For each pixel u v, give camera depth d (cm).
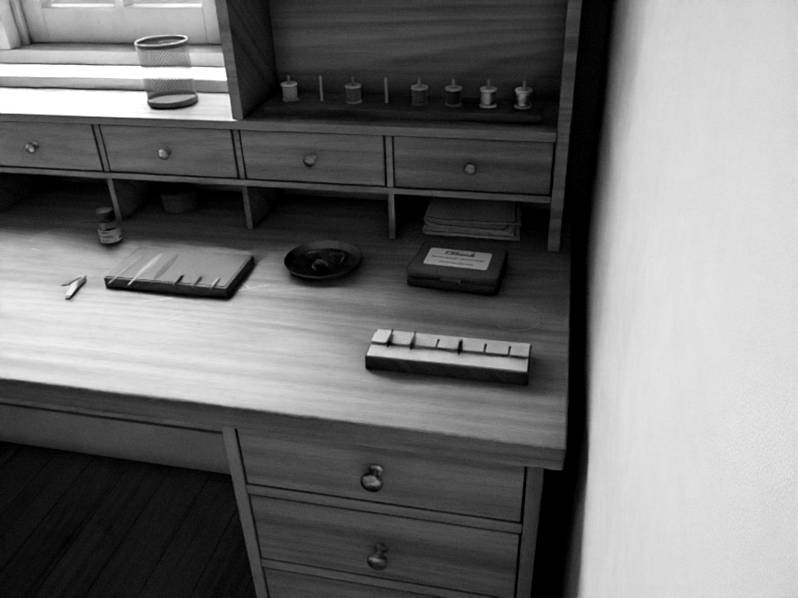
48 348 90.4
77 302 100.0
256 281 103.6
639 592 34.8
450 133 101.9
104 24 133.6
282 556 96.0
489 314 94.1
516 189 104.9
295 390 81.6
